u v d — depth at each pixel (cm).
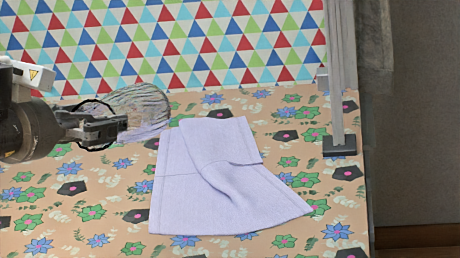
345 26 202.5
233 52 210.3
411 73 285.8
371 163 298.0
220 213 173.8
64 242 172.3
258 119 201.6
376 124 294.2
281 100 207.4
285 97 208.3
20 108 119.8
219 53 210.7
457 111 290.3
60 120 125.0
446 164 298.6
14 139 118.6
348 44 203.3
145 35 210.0
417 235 309.4
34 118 120.1
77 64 214.3
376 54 223.9
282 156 188.5
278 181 180.5
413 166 299.7
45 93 218.1
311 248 163.2
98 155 196.3
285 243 165.2
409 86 287.8
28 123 119.3
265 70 211.7
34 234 175.4
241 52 210.2
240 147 192.1
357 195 174.8
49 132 121.7
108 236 172.4
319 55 209.2
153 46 211.0
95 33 210.6
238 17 206.6
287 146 191.4
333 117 184.8
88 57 213.3
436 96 288.6
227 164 183.7
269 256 162.6
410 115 292.0
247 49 209.8
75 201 183.0
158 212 176.2
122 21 208.9
